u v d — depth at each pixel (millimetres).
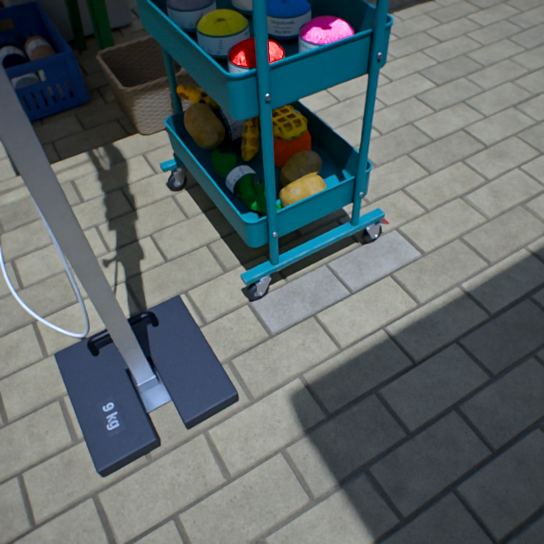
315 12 926
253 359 953
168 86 1330
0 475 830
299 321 1009
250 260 1117
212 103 1076
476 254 1106
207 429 874
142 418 845
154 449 850
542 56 1622
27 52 1612
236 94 696
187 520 778
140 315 922
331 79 764
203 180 1023
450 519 767
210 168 1099
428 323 992
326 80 760
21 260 1134
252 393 909
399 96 1500
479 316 998
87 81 1613
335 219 1190
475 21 1787
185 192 1261
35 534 772
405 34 1741
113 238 1167
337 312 1015
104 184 1290
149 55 1490
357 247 1131
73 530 773
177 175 1223
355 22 840
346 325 995
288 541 755
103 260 1125
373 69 776
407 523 769
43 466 837
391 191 1240
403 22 1798
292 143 1039
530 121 1400
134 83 1516
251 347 975
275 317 1012
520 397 887
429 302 1027
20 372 951
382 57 790
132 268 1107
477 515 771
